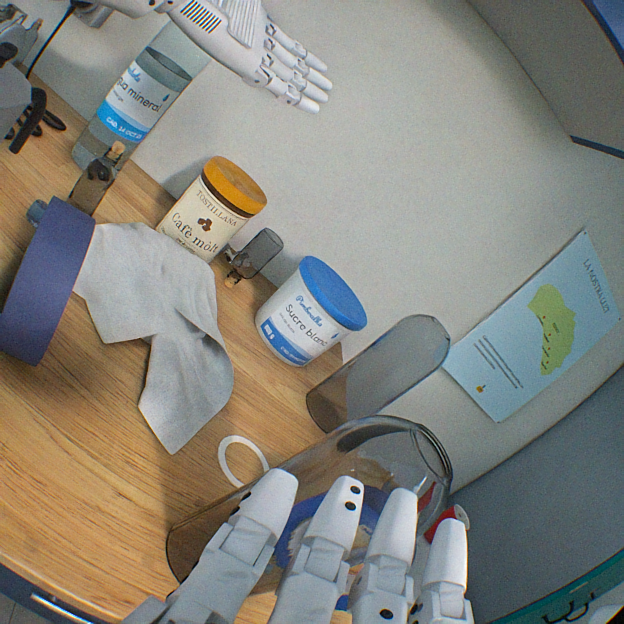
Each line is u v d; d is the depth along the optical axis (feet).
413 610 0.272
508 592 2.138
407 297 2.417
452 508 2.632
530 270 2.307
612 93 1.091
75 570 0.567
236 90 1.867
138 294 1.296
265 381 1.632
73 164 1.529
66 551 0.586
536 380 2.691
